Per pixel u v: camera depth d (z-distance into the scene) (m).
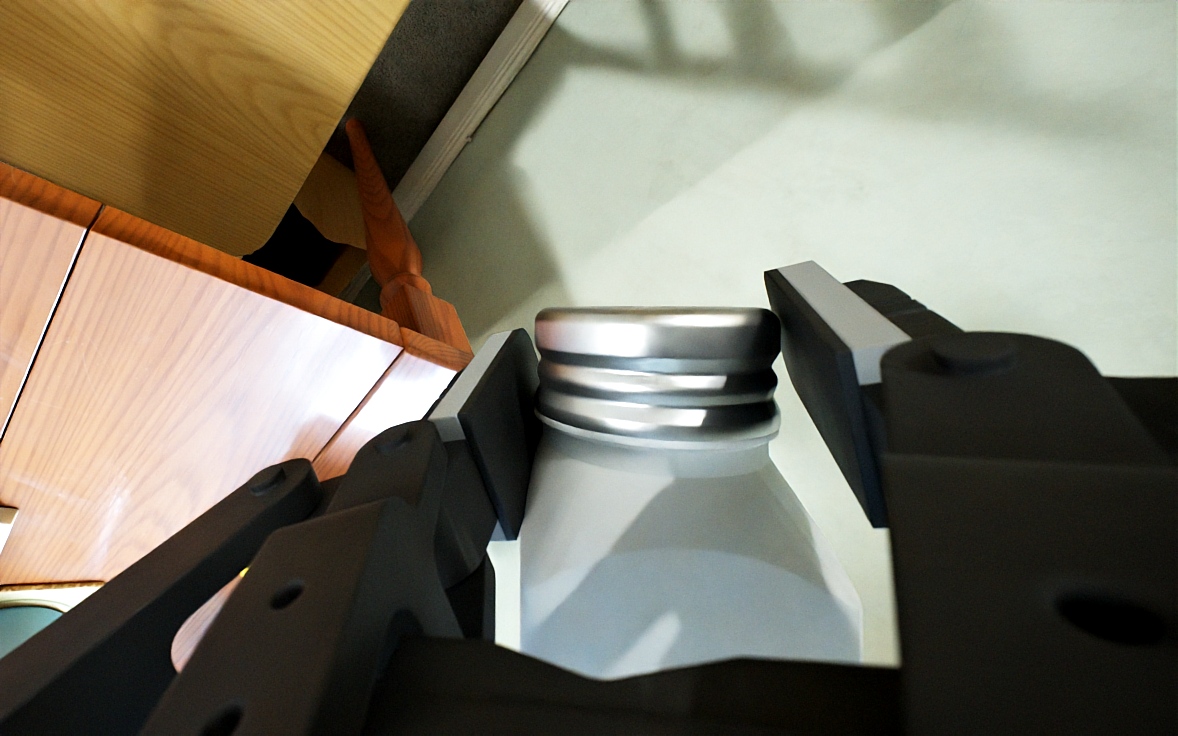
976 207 0.297
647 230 0.486
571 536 0.070
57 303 0.221
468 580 0.065
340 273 0.804
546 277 0.577
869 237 0.335
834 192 0.363
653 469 0.070
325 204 0.803
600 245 0.528
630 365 0.071
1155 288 0.235
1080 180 0.267
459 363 0.314
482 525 0.069
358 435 0.323
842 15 0.410
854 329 0.054
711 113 0.478
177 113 0.450
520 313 0.590
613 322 0.071
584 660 0.068
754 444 0.070
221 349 0.255
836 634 0.064
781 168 0.402
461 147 0.878
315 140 0.495
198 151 0.473
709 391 0.068
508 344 0.092
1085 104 0.277
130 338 0.237
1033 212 0.277
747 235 0.403
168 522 0.326
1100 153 0.265
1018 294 0.270
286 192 0.519
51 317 0.224
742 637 0.065
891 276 0.317
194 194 0.496
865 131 0.362
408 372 0.300
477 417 0.072
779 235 0.383
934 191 0.316
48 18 0.387
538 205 0.641
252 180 0.503
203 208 0.507
